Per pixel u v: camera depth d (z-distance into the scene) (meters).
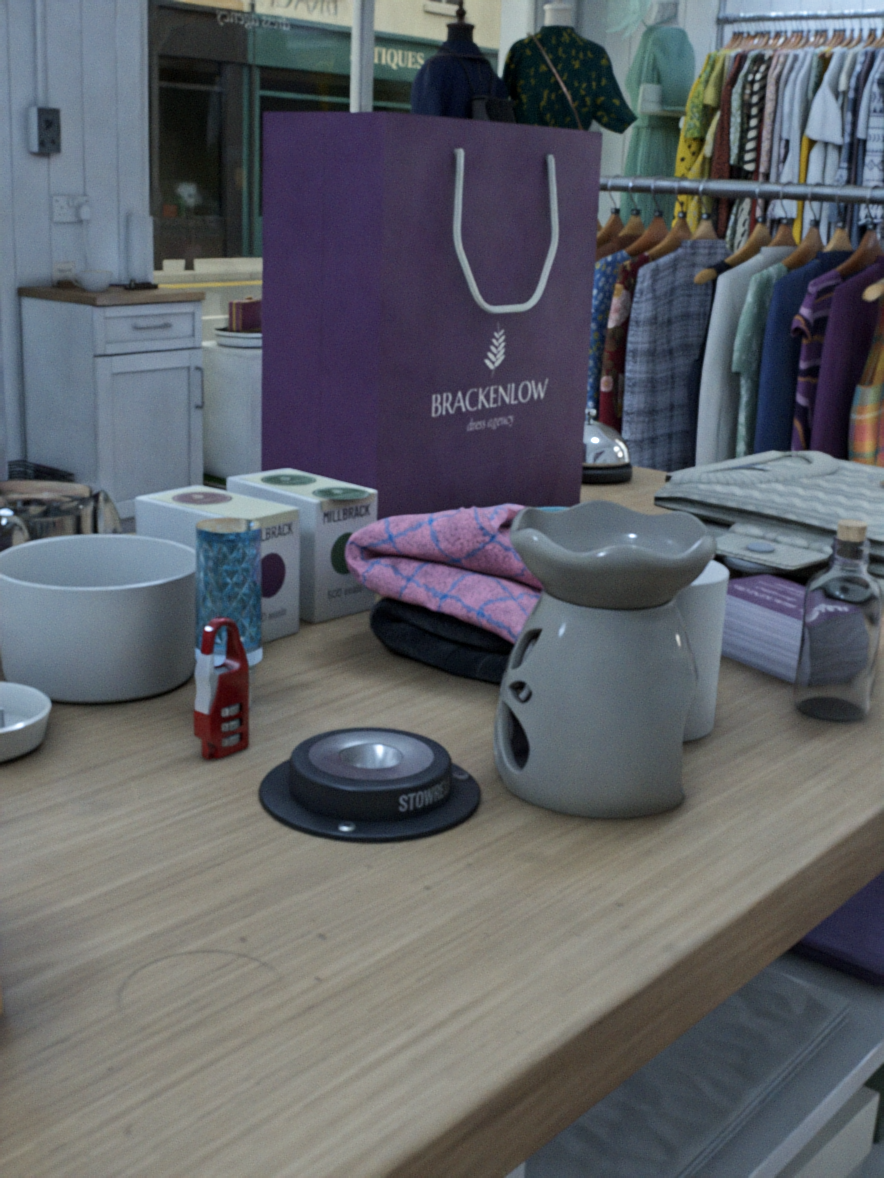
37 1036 0.434
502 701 0.626
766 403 2.589
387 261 0.927
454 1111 0.408
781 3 5.901
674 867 0.560
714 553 0.595
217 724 0.641
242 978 0.471
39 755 0.643
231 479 0.880
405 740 0.629
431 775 0.594
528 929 0.510
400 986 0.470
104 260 4.835
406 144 0.918
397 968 0.481
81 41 4.585
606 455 1.269
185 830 0.576
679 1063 0.753
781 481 1.055
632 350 2.789
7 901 0.513
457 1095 0.414
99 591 0.683
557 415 1.123
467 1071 0.426
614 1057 0.475
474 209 0.988
